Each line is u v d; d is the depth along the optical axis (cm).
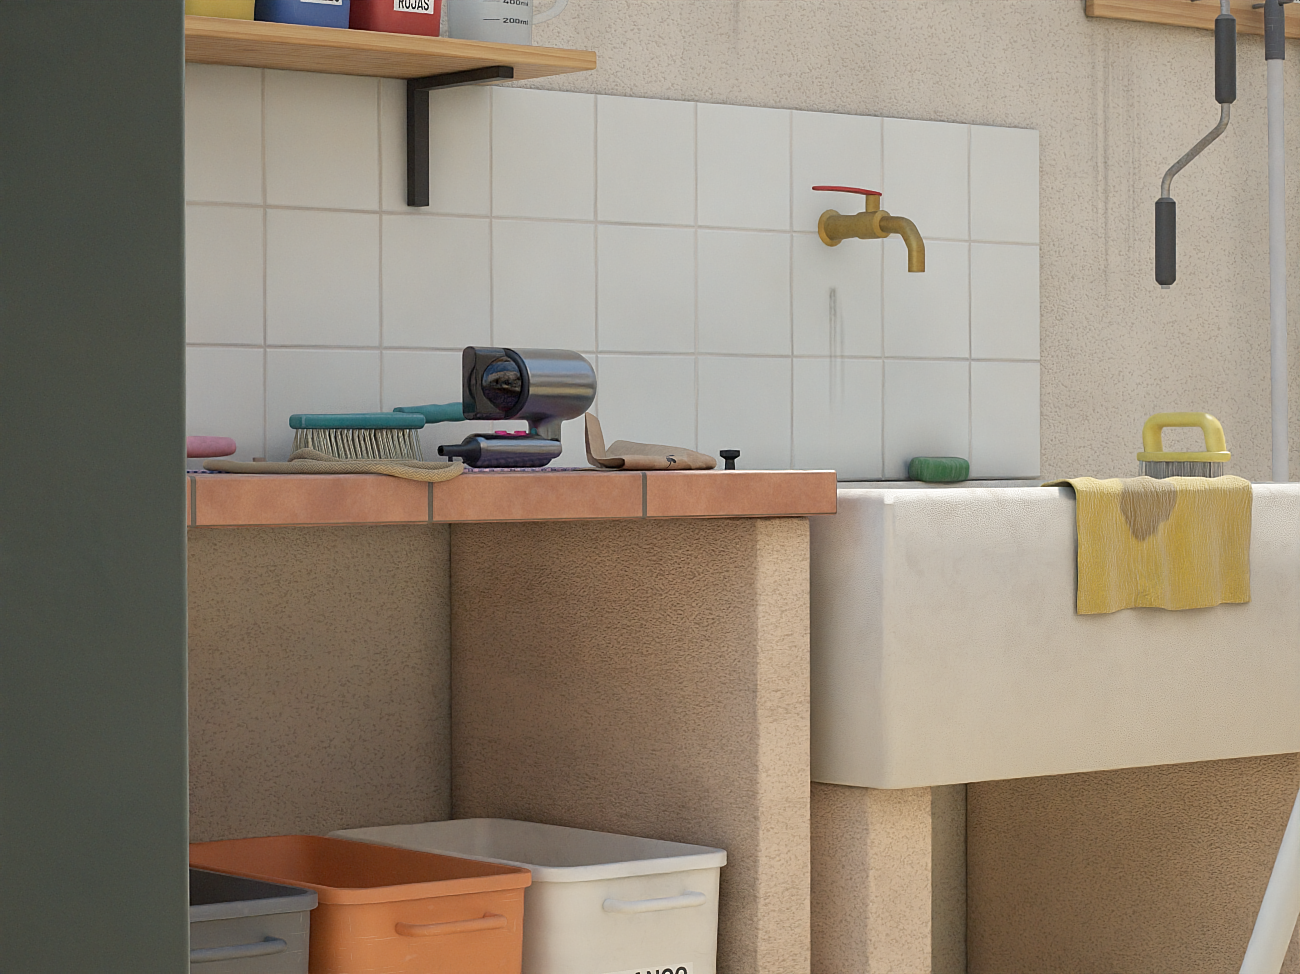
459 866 331.2
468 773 374.2
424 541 374.7
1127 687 359.0
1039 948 417.3
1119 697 358.3
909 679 339.0
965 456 426.1
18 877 60.8
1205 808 395.9
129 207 62.1
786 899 338.2
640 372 392.9
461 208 376.6
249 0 338.9
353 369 367.6
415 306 372.7
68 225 61.3
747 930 337.5
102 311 61.8
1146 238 448.0
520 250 381.8
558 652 361.2
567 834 357.7
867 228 404.1
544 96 383.7
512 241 381.1
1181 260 452.3
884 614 337.7
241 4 338.3
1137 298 446.9
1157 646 361.9
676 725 345.9
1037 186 433.8
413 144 370.7
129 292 62.1
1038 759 350.7
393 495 304.2
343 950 309.6
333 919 309.9
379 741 371.1
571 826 359.8
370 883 343.1
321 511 299.3
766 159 404.8
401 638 372.9
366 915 309.6
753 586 336.2
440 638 376.2
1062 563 352.7
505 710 368.7
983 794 424.7
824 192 410.7
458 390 376.5
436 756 376.0
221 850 346.9
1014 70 432.2
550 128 384.3
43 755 61.1
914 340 420.4
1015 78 432.3
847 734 342.0
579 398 355.7
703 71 399.6
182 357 62.9
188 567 355.6
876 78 417.1
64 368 61.3
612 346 390.2
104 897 61.9
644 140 393.0
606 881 327.1
